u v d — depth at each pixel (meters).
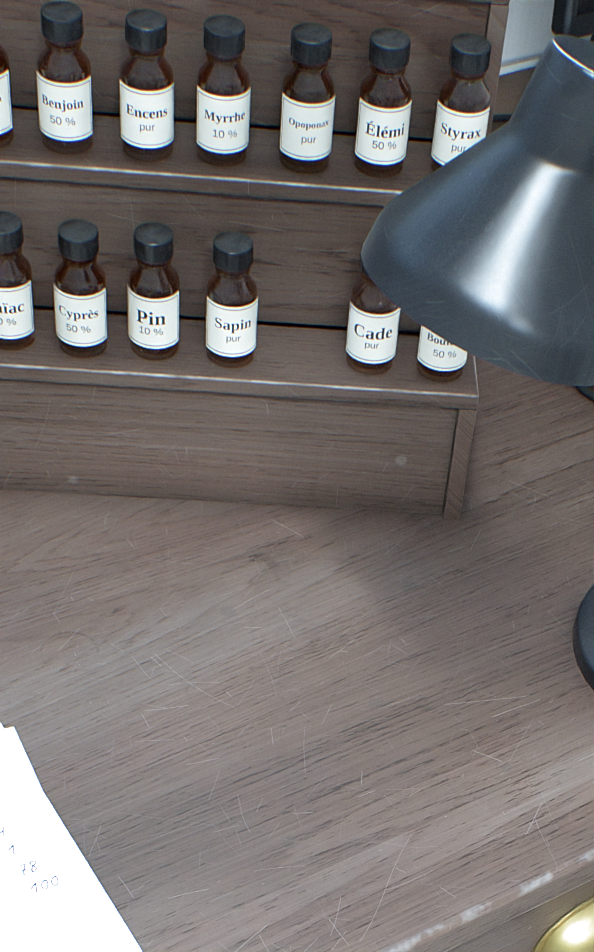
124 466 1.245
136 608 1.198
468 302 0.817
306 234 1.181
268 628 1.200
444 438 1.238
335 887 1.072
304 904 1.062
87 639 1.176
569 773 1.149
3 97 1.113
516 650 1.213
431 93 1.174
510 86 1.674
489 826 1.115
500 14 1.132
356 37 1.144
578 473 1.336
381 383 1.204
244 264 1.142
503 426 1.361
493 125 1.628
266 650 1.187
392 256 0.833
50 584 1.203
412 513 1.288
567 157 0.810
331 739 1.145
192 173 1.143
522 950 1.222
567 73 0.794
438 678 1.189
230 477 1.257
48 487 1.257
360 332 1.183
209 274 1.201
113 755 1.117
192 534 1.249
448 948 1.083
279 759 1.130
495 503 1.304
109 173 1.138
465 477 1.261
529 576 1.260
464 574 1.254
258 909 1.056
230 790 1.110
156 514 1.258
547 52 0.803
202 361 1.198
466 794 1.129
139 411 1.210
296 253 1.192
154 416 1.214
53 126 1.125
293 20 1.133
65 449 1.232
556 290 0.822
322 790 1.118
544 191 0.813
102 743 1.122
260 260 1.195
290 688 1.169
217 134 1.132
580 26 1.459
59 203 1.157
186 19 1.130
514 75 1.687
